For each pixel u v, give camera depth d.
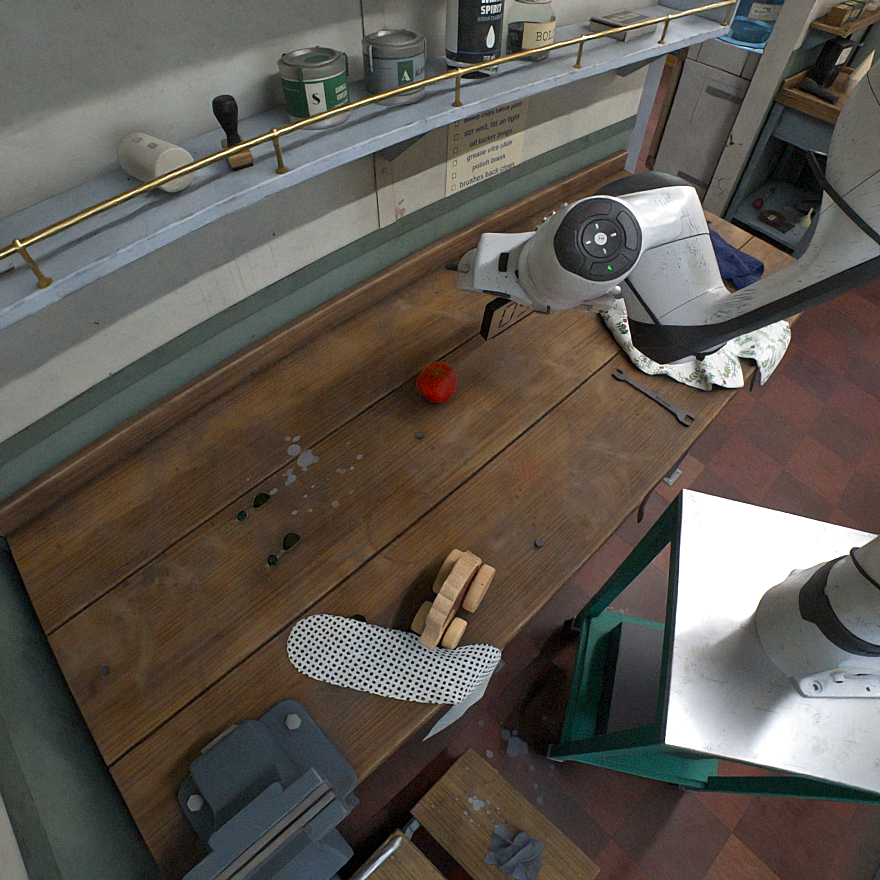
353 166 0.747
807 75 1.859
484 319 0.701
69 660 0.581
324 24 0.572
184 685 0.573
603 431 0.796
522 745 1.286
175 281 0.662
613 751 0.766
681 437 0.792
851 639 0.521
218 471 0.746
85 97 0.455
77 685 0.565
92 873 0.418
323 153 0.523
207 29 0.491
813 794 0.721
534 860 0.958
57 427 0.654
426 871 0.792
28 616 0.641
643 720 1.041
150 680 0.574
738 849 1.128
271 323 0.834
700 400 0.835
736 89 1.925
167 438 0.778
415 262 0.962
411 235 0.936
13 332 0.542
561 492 0.734
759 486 1.746
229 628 0.616
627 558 1.019
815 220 1.949
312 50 0.536
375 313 0.941
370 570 0.665
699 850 1.130
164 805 0.497
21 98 0.420
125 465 0.748
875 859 1.109
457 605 0.594
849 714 0.591
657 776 1.069
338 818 0.403
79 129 0.469
